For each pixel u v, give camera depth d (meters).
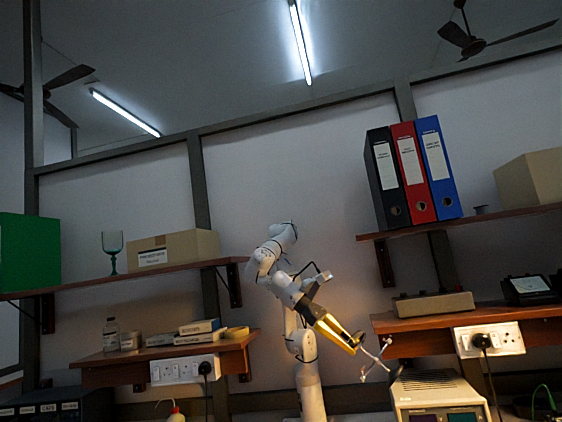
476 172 1.268
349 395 1.219
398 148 1.045
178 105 3.926
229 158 1.505
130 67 3.137
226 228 1.454
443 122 1.324
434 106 1.341
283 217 1.406
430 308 1.047
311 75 3.729
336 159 1.395
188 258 1.200
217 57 3.181
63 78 2.393
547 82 1.264
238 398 1.304
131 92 3.531
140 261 1.253
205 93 3.760
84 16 2.502
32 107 1.777
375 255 1.300
